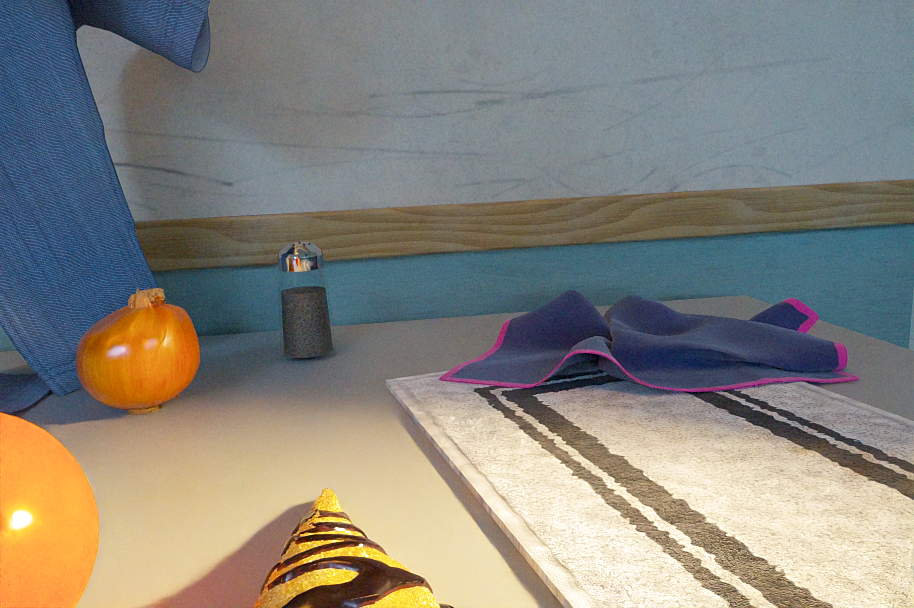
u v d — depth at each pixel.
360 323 0.706
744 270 0.757
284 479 0.346
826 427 0.368
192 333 0.446
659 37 0.707
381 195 0.695
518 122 0.702
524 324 0.554
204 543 0.291
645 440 0.361
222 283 0.679
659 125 0.723
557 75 0.699
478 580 0.257
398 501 0.319
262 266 0.682
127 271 0.536
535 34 0.689
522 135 0.705
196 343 0.449
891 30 0.742
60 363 0.497
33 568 0.194
